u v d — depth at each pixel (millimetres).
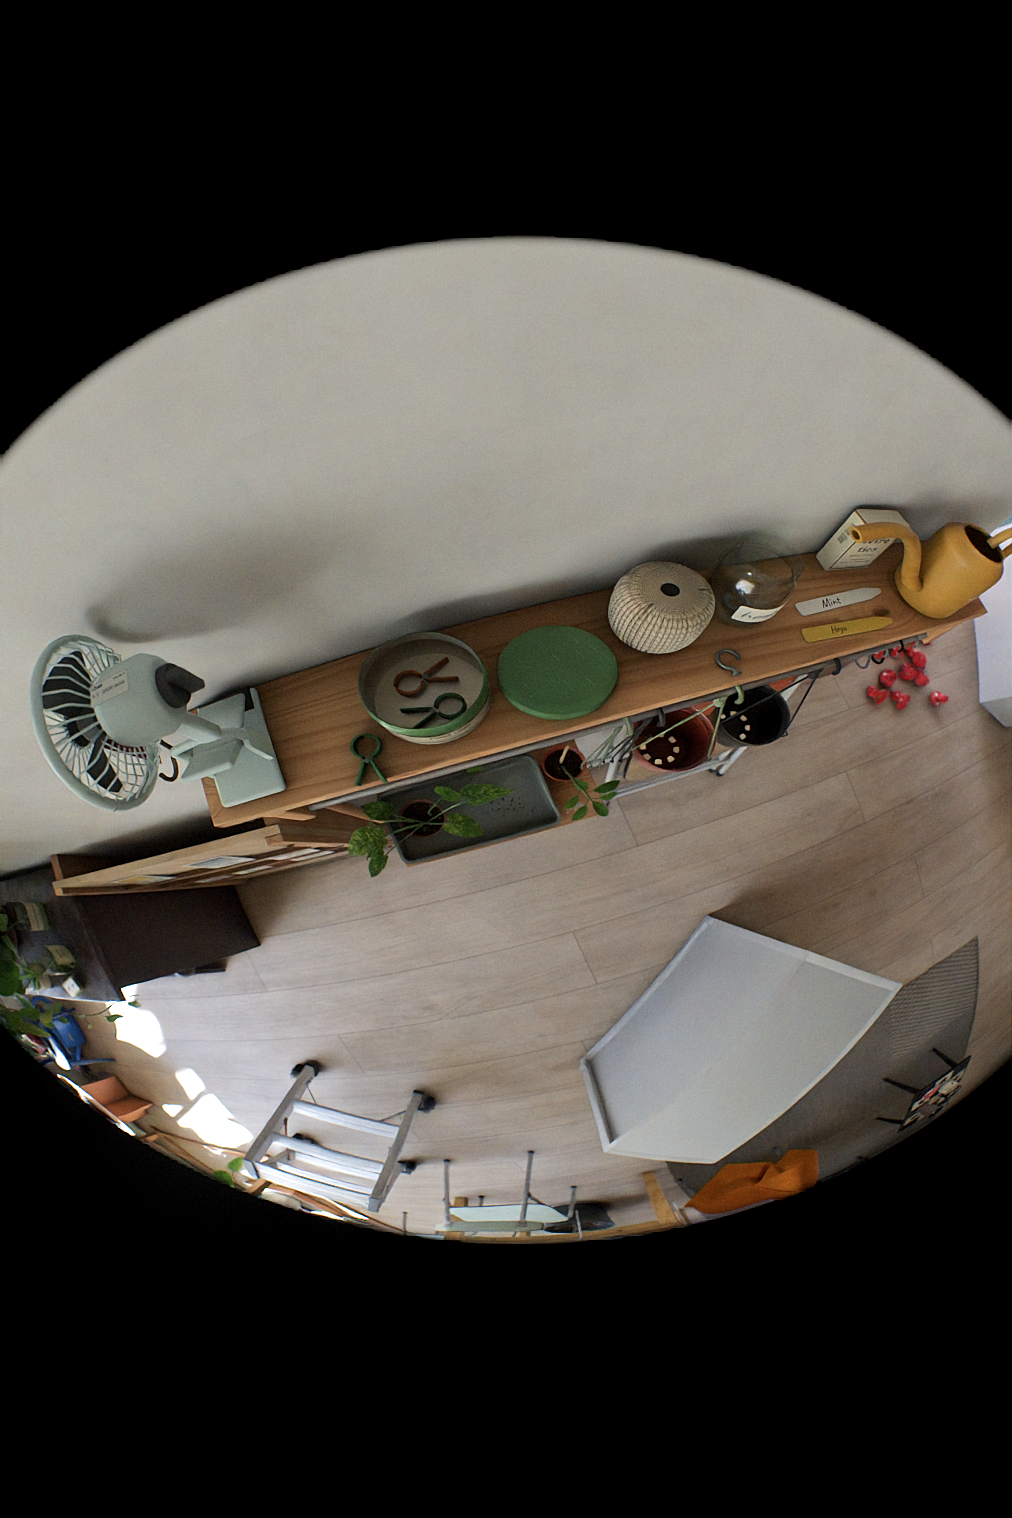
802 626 461
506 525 326
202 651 356
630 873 1758
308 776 429
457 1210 941
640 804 1813
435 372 169
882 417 231
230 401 144
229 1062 1537
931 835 1763
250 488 212
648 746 892
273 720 441
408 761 432
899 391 188
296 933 1702
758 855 1765
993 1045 1377
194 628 321
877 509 397
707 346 168
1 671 239
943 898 1692
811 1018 928
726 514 373
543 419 224
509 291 116
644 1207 1250
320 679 449
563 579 431
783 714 818
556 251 79
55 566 188
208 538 237
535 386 194
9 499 112
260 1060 1551
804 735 1867
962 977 1574
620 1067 1311
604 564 421
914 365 139
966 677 1932
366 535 292
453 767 522
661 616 385
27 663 252
